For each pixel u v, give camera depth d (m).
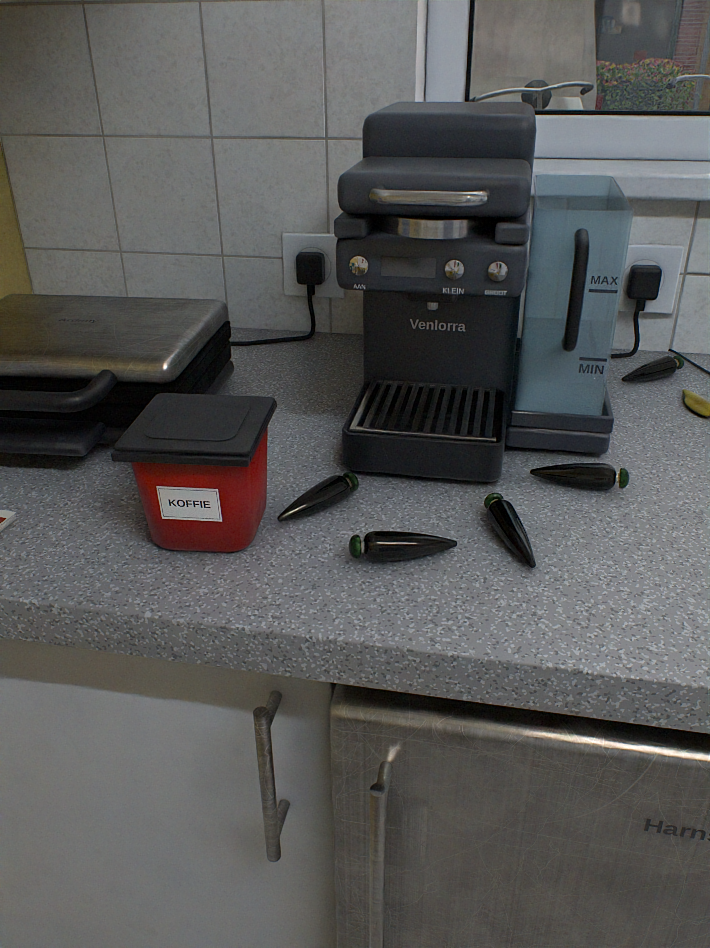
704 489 0.699
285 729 0.637
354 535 0.599
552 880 0.601
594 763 0.535
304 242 1.023
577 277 0.645
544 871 0.598
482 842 0.596
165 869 0.765
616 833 0.563
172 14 0.934
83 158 1.038
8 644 0.653
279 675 0.609
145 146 1.014
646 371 0.909
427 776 0.573
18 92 1.013
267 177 1.003
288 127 0.969
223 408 0.622
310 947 0.781
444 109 0.715
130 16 0.944
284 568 0.600
